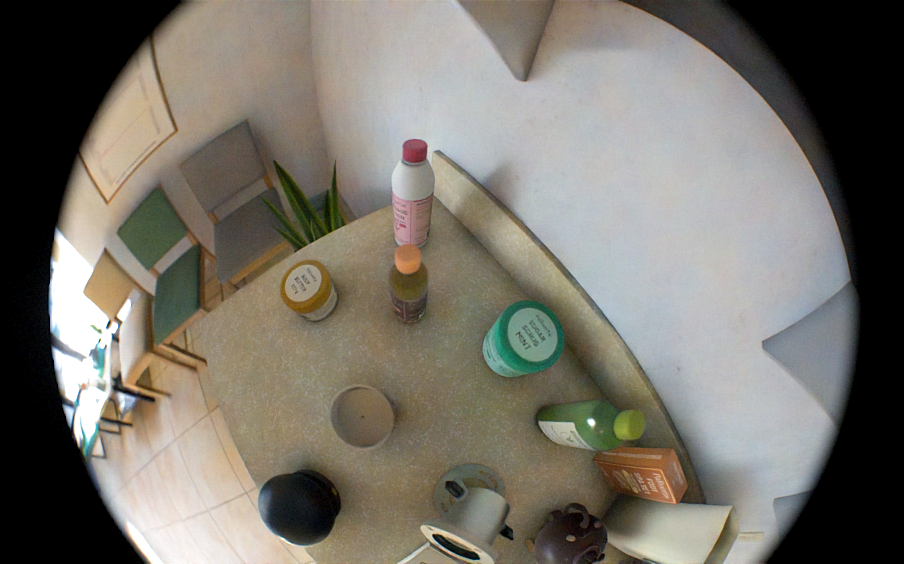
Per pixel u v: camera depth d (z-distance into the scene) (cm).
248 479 71.4
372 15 24.3
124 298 38.6
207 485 56.8
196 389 82.2
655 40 5.9
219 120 51.7
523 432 30.9
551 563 15.3
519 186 31.3
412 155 25.3
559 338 28.9
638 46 7.7
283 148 95.3
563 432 25.0
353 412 23.1
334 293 33.4
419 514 23.6
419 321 35.8
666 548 9.6
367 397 24.1
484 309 38.3
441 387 32.2
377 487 24.5
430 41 23.3
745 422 11.5
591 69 13.2
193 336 94.6
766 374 9.0
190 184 54.6
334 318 33.6
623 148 16.6
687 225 15.0
